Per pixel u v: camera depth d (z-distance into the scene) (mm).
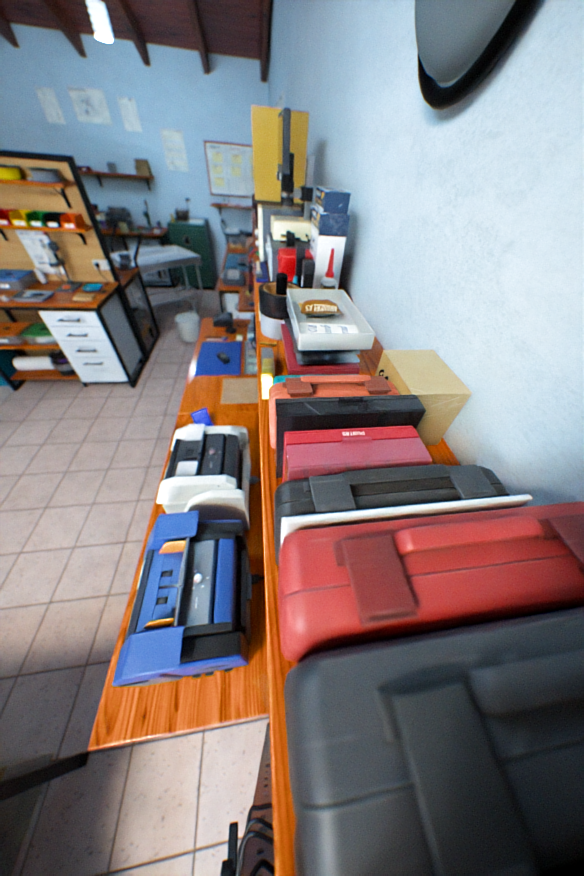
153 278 4533
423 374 368
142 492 1979
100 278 2513
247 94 3603
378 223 628
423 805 84
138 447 2262
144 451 2238
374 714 103
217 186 4206
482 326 351
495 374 335
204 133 3801
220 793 1087
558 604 153
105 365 2579
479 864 77
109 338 2386
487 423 350
